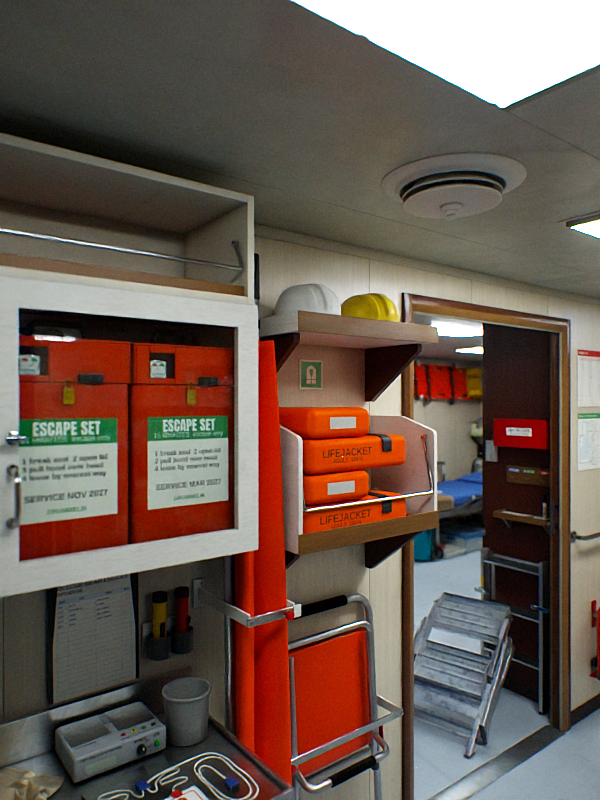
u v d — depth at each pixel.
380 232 1.899
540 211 1.690
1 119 1.135
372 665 1.975
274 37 0.880
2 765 1.359
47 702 1.442
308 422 1.572
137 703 1.530
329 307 1.666
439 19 0.813
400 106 1.087
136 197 1.350
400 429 1.983
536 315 2.749
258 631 1.574
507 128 1.175
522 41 0.863
